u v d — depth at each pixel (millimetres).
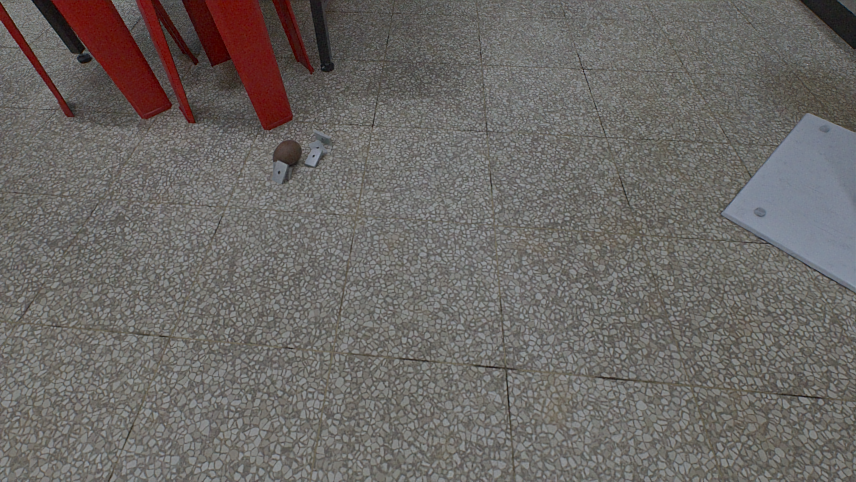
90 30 860
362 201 858
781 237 767
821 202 816
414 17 1328
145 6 788
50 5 1071
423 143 963
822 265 730
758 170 876
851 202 814
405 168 915
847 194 827
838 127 948
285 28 1088
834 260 735
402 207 846
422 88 1094
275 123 998
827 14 1246
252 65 876
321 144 957
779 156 896
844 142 918
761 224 786
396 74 1136
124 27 904
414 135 981
